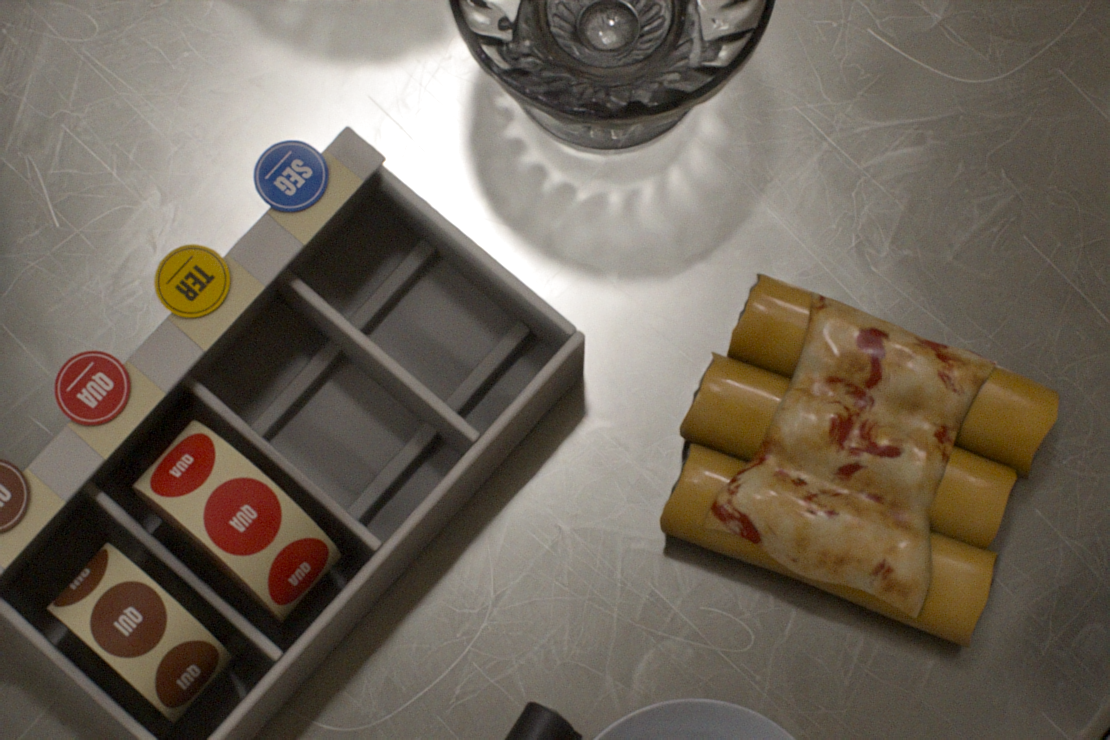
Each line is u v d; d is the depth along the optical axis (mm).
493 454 970
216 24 1036
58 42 1035
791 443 965
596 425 999
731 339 983
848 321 977
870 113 1027
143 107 1029
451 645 981
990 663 978
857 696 976
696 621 982
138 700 970
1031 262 1013
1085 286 1011
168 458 935
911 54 1033
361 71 1032
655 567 987
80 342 1007
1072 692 976
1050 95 1029
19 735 973
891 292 1011
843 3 1038
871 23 1036
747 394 972
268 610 948
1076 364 1004
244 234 956
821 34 1035
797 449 966
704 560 988
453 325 1002
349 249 1009
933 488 963
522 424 976
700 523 966
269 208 958
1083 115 1027
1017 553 988
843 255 1014
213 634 976
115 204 1020
